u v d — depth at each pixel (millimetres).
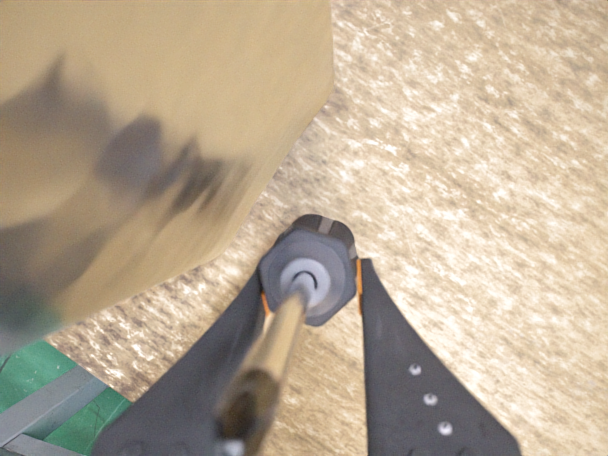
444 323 248
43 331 91
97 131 58
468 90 242
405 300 249
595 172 238
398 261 249
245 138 137
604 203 239
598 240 240
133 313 263
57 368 1184
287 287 147
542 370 245
